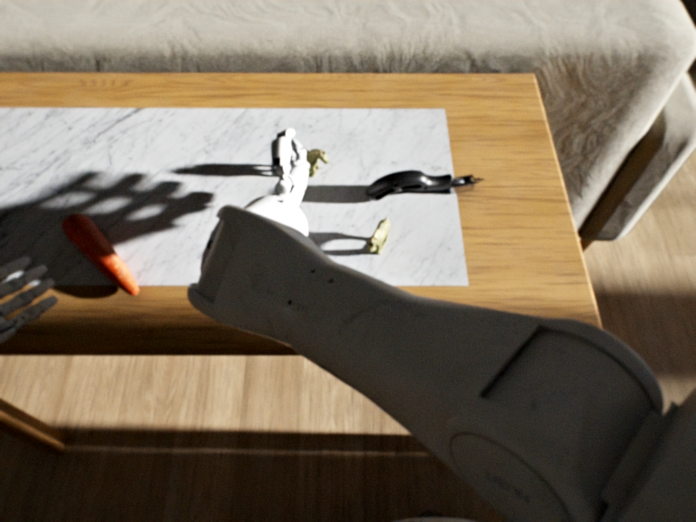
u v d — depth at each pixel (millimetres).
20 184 830
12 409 1137
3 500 1297
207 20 978
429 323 338
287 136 662
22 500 1297
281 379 1455
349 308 374
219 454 1354
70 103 923
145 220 796
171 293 734
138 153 864
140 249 770
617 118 1103
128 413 1406
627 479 263
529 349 304
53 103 923
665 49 972
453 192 819
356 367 359
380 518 1280
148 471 1332
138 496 1303
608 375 281
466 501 1300
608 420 269
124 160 856
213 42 964
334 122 901
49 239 778
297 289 409
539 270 756
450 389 295
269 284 429
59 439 1325
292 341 411
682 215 1745
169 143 875
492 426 266
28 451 1355
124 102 925
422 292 737
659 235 1704
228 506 1292
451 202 816
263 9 996
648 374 286
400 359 328
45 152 864
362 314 366
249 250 447
